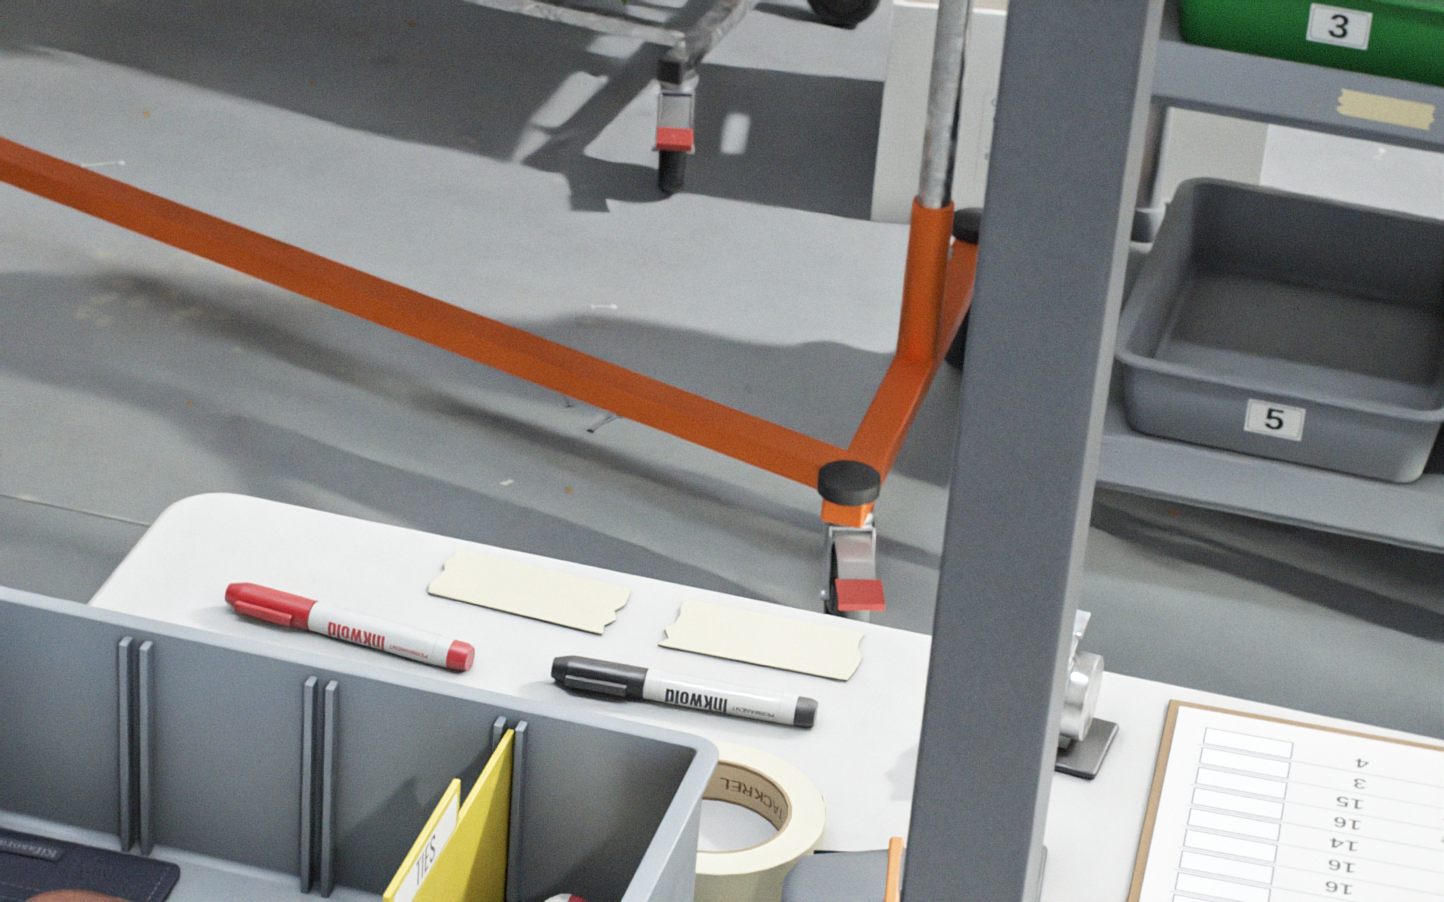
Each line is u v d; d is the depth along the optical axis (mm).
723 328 3862
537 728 1692
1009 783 1193
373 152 4164
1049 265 1102
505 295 3892
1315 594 3487
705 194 4130
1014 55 1073
